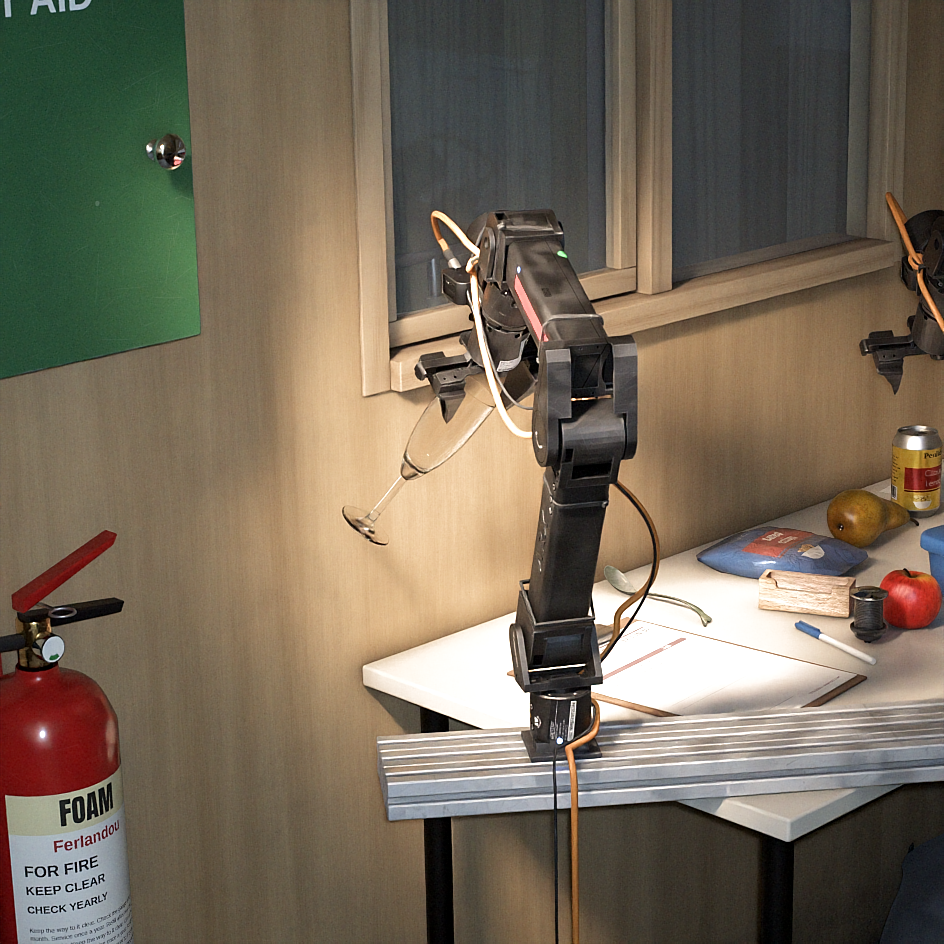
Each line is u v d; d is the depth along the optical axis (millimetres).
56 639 2240
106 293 2178
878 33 3197
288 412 2561
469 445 2767
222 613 2549
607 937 3125
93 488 2397
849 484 3317
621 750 2351
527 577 2881
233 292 2477
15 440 2319
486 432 2783
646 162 2903
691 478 3067
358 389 2627
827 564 2937
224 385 2492
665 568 3010
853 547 2999
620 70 2858
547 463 2155
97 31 2117
